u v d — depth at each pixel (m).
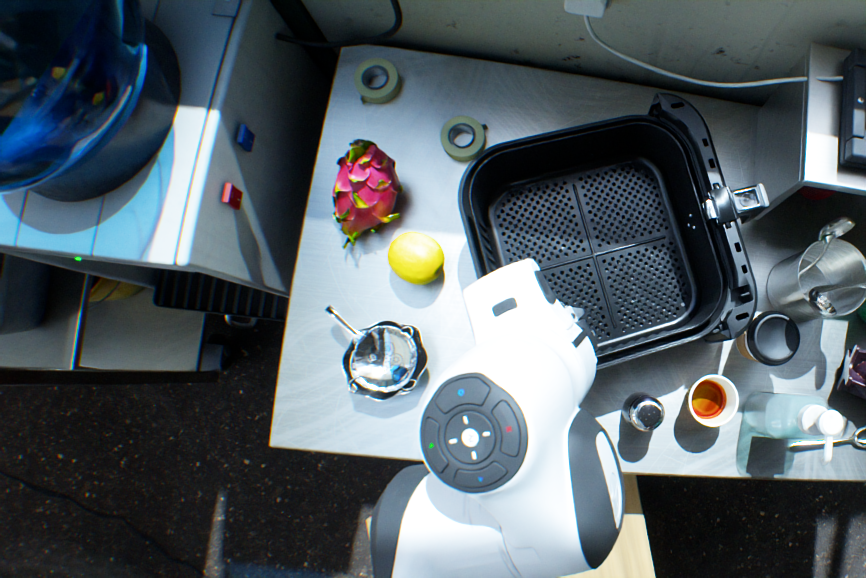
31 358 0.789
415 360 0.711
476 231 0.671
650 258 0.832
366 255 0.743
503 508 0.379
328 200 0.739
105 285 1.028
